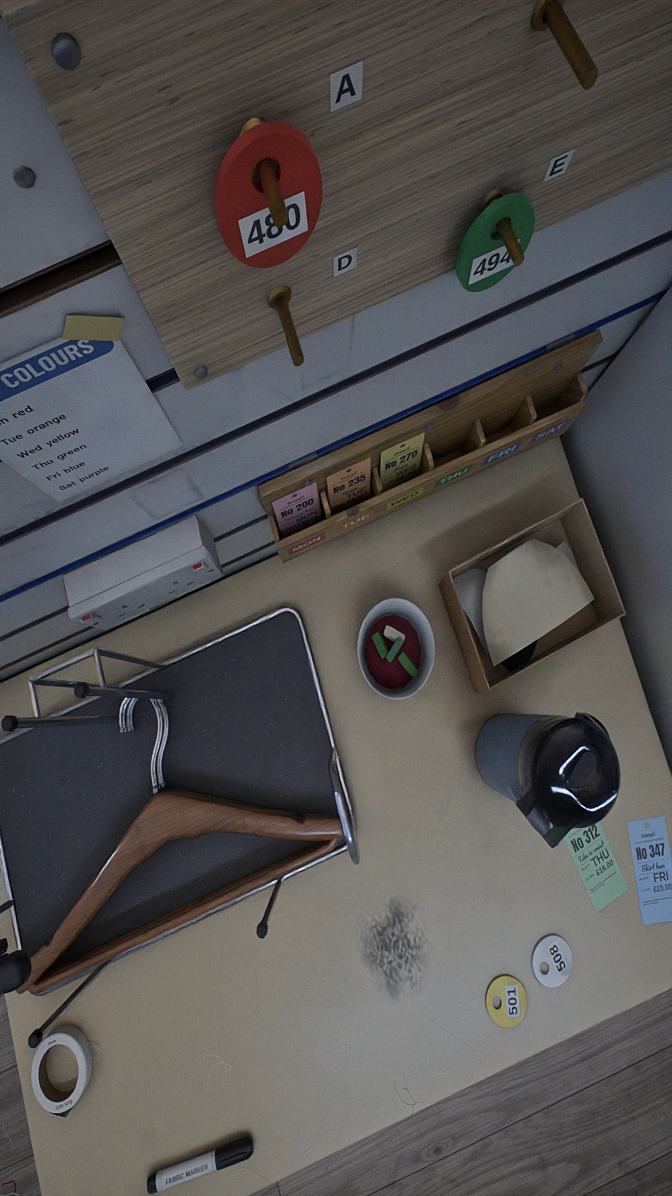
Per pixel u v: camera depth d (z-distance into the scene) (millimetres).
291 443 526
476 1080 715
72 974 689
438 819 752
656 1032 1540
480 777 757
